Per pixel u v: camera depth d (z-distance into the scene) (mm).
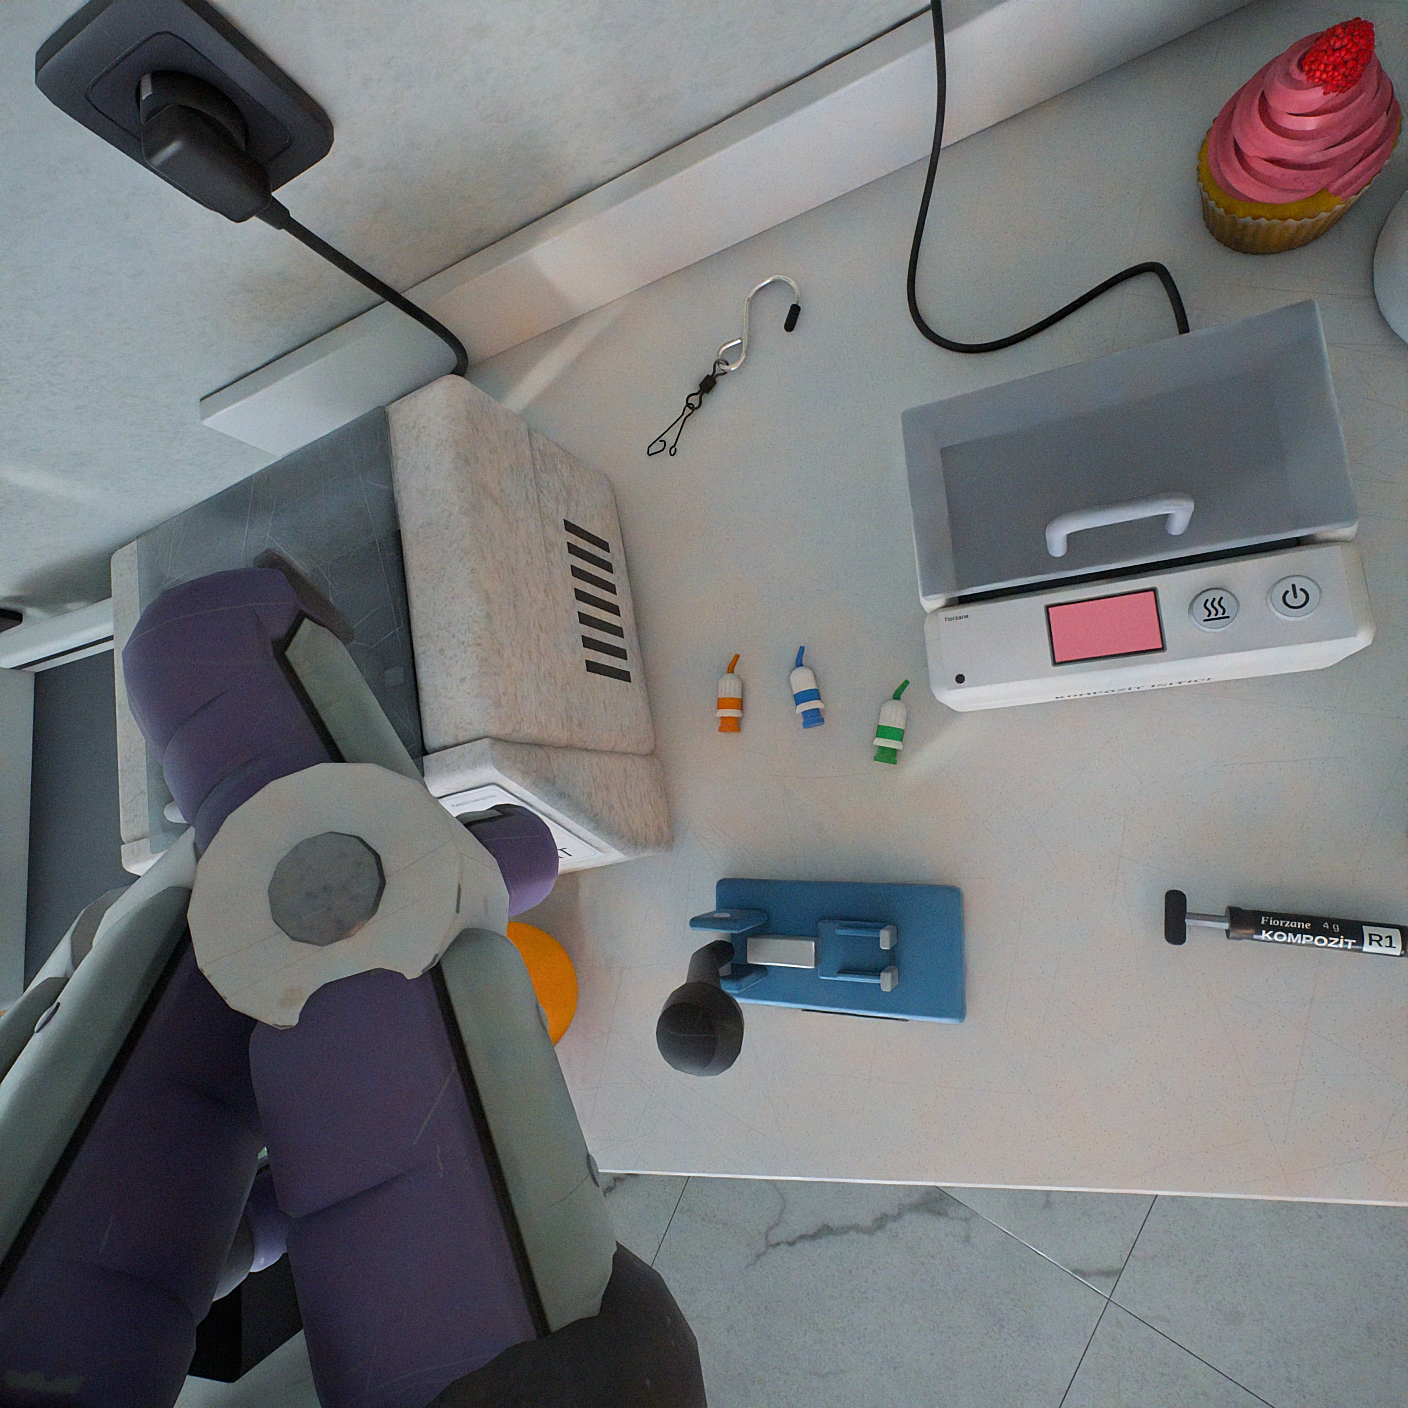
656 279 461
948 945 346
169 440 584
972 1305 1140
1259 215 311
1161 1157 317
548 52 344
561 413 483
